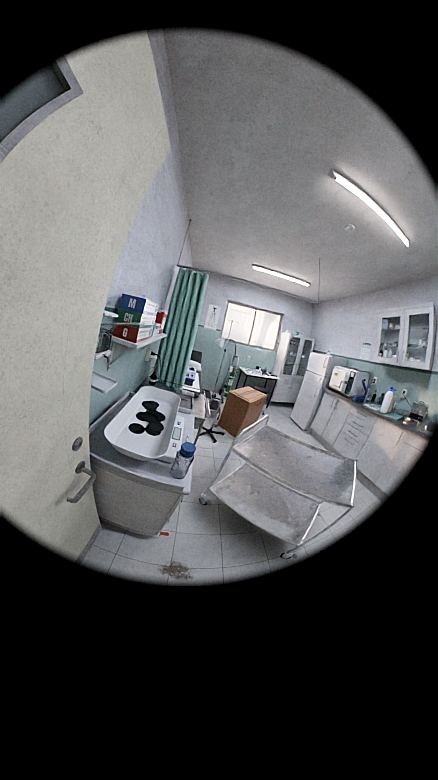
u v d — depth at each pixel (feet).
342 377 4.959
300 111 0.859
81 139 0.393
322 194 2.494
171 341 5.114
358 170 1.215
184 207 4.739
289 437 2.798
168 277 5.141
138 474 1.114
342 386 4.767
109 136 0.533
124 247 2.091
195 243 7.715
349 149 0.950
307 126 1.094
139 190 1.127
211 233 6.414
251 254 7.216
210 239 6.948
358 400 3.609
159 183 2.444
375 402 3.010
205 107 1.454
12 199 0.264
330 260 4.966
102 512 1.011
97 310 1.069
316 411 5.961
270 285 10.653
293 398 9.339
